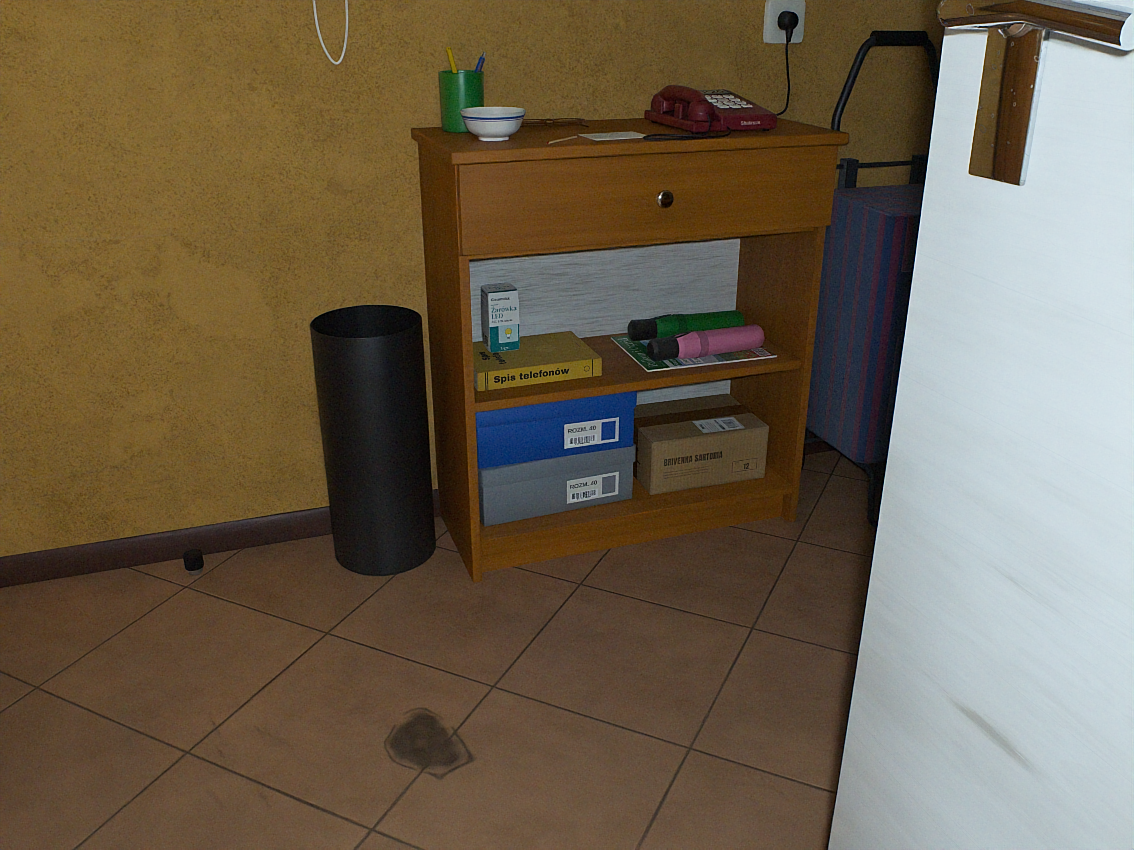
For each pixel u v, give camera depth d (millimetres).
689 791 1374
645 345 2007
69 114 1596
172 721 1503
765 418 2107
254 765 1418
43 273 1674
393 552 1868
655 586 1854
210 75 1647
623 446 1924
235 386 1863
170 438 1858
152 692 1565
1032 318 549
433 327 1897
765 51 1967
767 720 1509
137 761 1422
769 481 2057
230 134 1693
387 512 1832
